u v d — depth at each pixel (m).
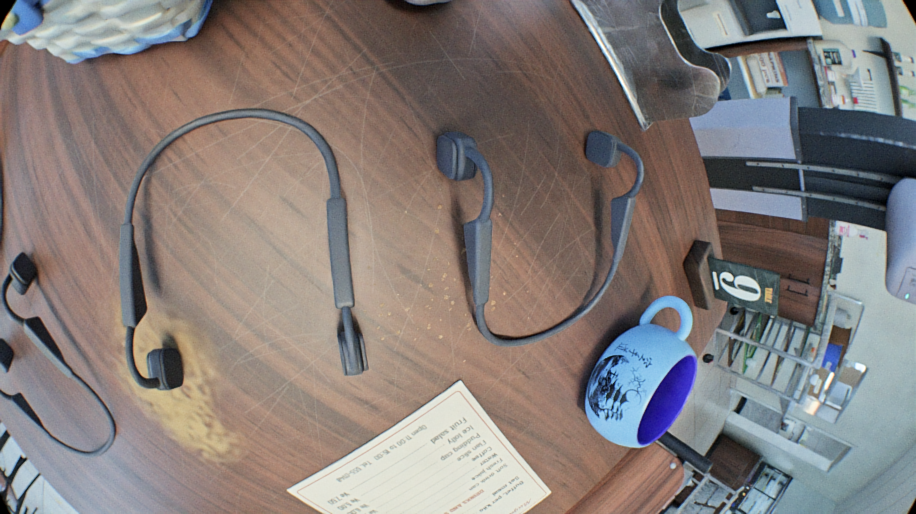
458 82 0.159
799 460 1.808
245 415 0.145
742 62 0.767
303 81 0.129
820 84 0.474
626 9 0.150
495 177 0.179
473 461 0.214
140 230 0.107
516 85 0.173
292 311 0.149
